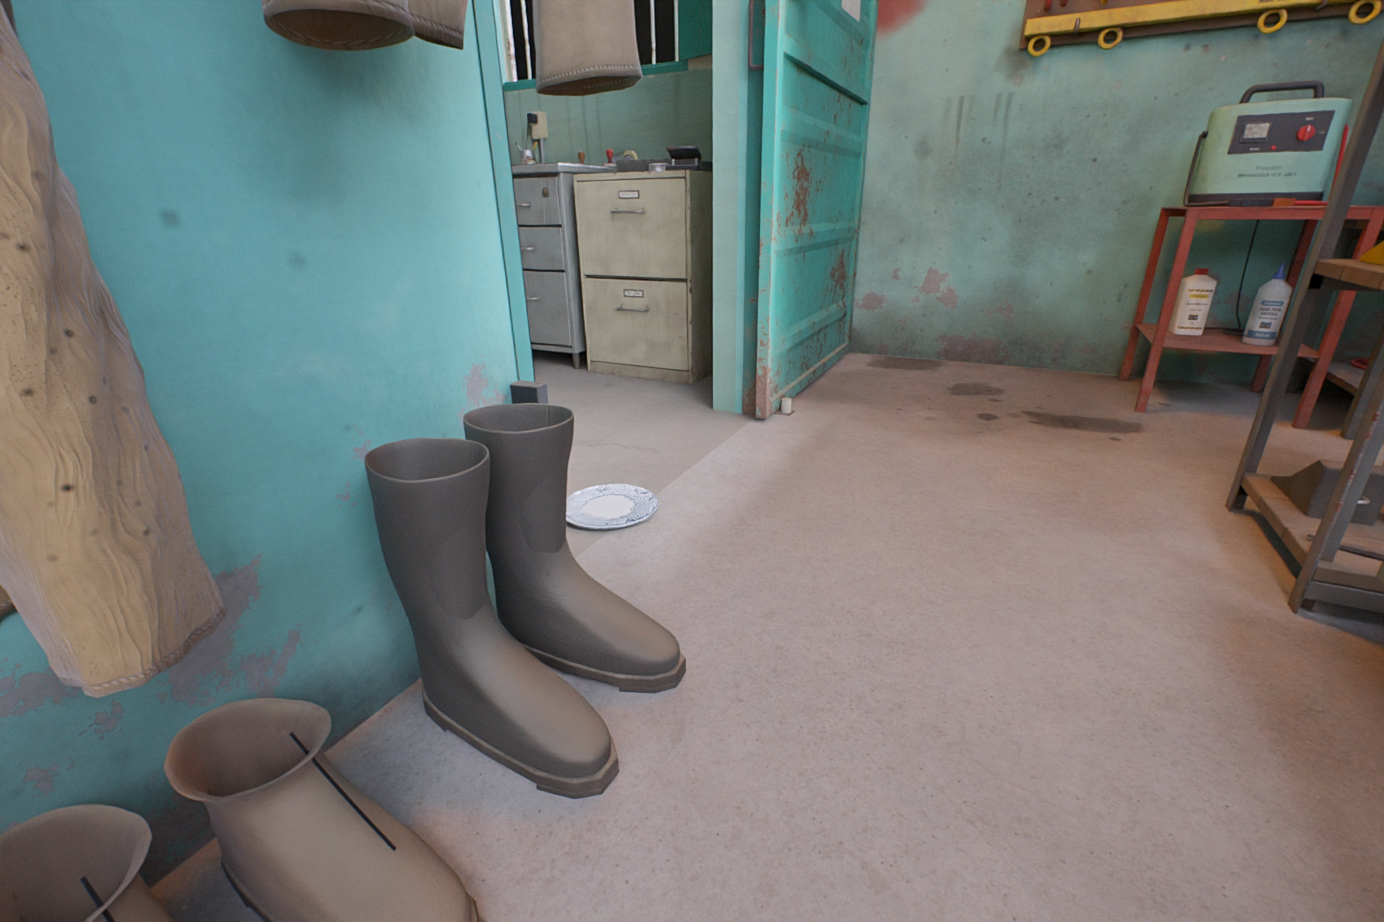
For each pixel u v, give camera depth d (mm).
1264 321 1811
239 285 589
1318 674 853
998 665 878
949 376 2347
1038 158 2215
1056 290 2326
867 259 2582
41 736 511
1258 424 1230
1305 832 641
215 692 627
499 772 722
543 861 622
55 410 333
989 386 2213
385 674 813
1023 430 1781
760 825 656
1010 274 2374
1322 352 1685
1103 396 2082
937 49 2237
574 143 2825
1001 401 2044
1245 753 733
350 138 662
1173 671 862
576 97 2745
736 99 1648
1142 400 1904
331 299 670
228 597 624
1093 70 2069
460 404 855
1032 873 605
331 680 743
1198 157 2028
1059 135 2167
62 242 347
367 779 715
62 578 342
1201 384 2202
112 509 360
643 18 4392
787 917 571
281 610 675
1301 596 966
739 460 1598
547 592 841
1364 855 618
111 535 358
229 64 554
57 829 491
